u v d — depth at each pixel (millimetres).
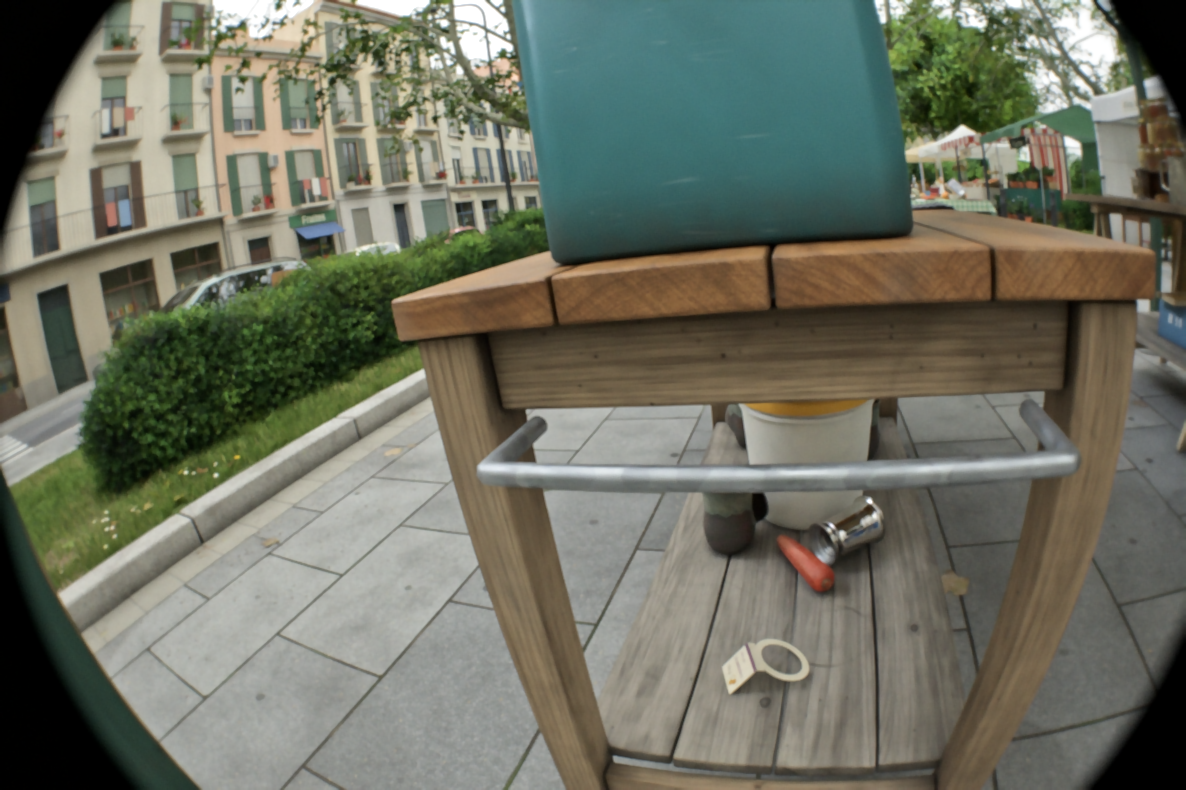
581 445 2132
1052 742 541
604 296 312
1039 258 225
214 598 1304
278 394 2867
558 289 320
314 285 3183
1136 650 606
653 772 518
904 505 899
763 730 527
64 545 1367
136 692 854
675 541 943
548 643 440
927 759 418
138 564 1334
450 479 1991
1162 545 811
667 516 1550
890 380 297
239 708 883
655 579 848
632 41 302
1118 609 727
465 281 395
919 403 1969
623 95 316
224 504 1763
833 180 295
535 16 313
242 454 2192
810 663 612
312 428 2419
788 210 310
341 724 879
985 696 337
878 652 597
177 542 1519
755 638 680
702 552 898
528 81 337
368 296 3619
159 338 2182
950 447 1592
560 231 362
